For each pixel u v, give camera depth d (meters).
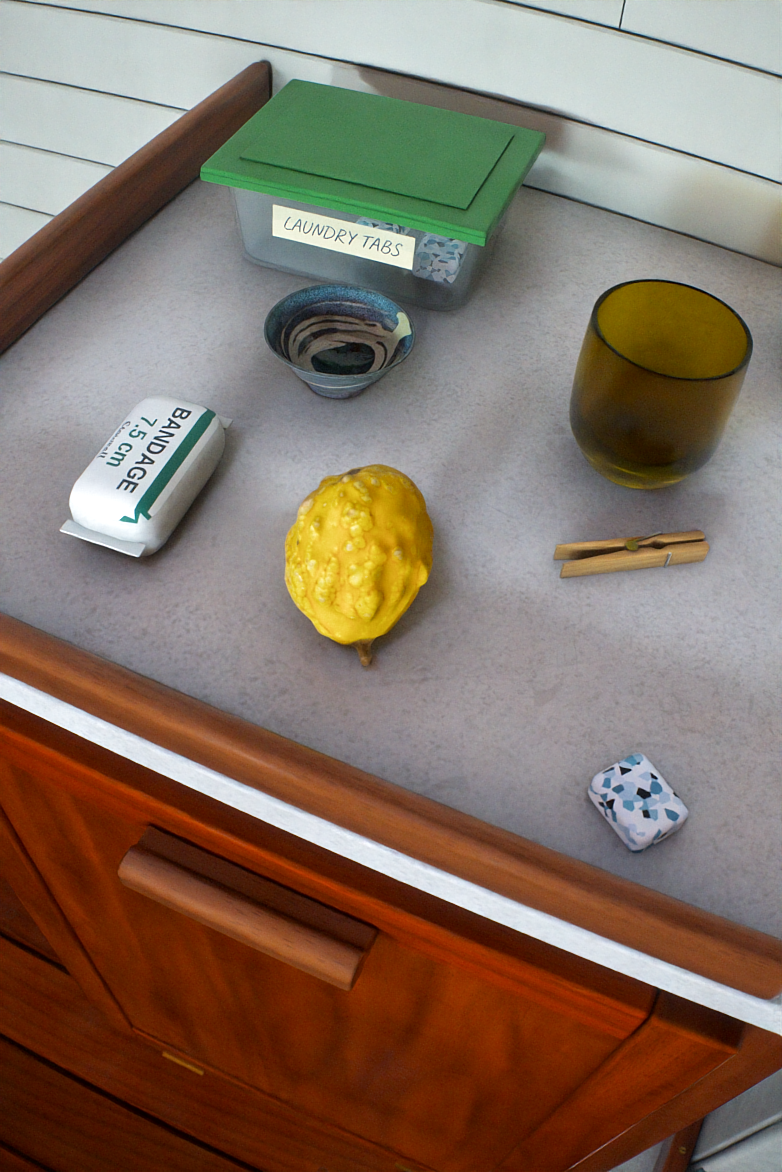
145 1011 0.957
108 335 0.592
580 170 0.688
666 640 0.486
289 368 0.582
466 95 0.680
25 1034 1.178
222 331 0.598
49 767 0.523
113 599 0.483
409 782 0.437
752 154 0.627
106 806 0.529
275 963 0.634
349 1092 0.851
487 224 0.552
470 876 0.402
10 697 0.467
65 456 0.534
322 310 0.575
